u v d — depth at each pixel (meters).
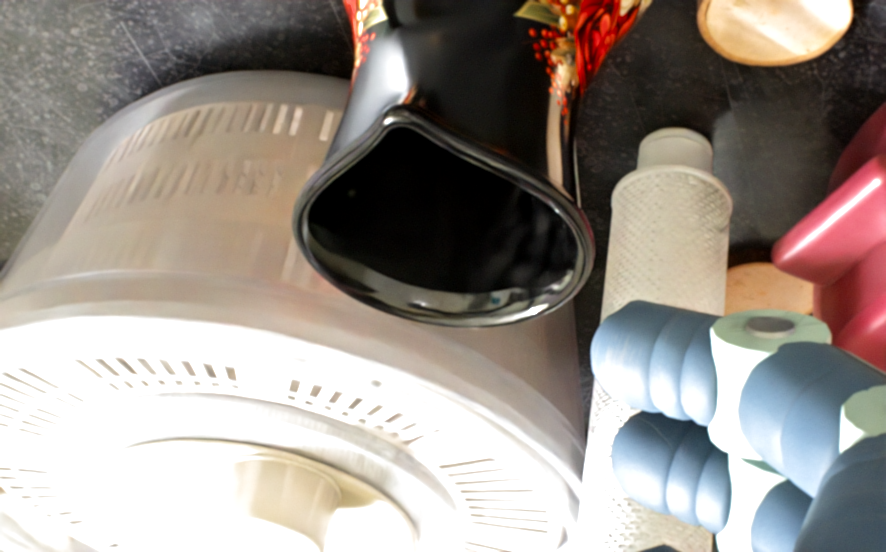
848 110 0.497
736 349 0.141
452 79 0.321
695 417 0.148
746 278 0.577
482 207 0.374
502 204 0.372
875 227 0.442
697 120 0.513
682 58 0.487
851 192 0.435
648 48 0.486
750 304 0.592
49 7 0.511
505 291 0.362
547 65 0.341
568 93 0.347
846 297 0.463
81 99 0.553
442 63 0.324
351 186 0.359
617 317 0.152
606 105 0.513
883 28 0.463
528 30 0.341
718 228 0.491
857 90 0.488
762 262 0.567
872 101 0.492
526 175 0.314
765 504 0.149
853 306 0.456
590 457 0.452
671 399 0.148
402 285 0.366
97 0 0.505
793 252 0.460
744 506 0.153
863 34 0.466
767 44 0.467
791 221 0.553
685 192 0.490
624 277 0.479
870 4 0.455
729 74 0.491
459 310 0.366
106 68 0.535
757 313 0.148
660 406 0.150
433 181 0.378
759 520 0.149
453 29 0.335
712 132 0.517
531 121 0.328
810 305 0.586
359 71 0.350
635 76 0.498
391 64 0.333
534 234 0.360
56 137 0.575
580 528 0.442
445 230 0.373
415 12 0.342
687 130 0.514
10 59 0.539
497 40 0.335
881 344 0.445
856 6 0.457
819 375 0.134
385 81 0.329
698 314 0.150
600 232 0.577
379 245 0.365
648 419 0.162
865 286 0.452
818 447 0.128
